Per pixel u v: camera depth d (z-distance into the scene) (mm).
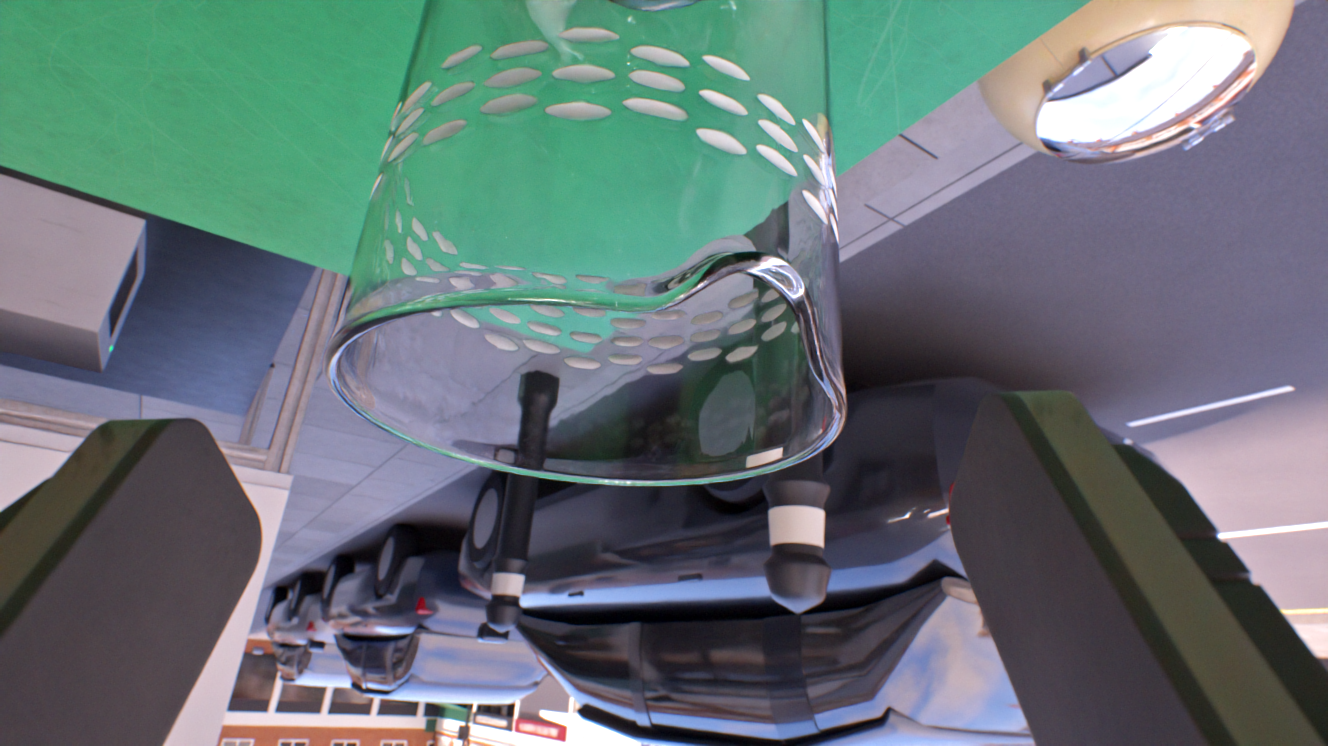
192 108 330
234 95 321
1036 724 64
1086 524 56
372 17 279
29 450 1185
